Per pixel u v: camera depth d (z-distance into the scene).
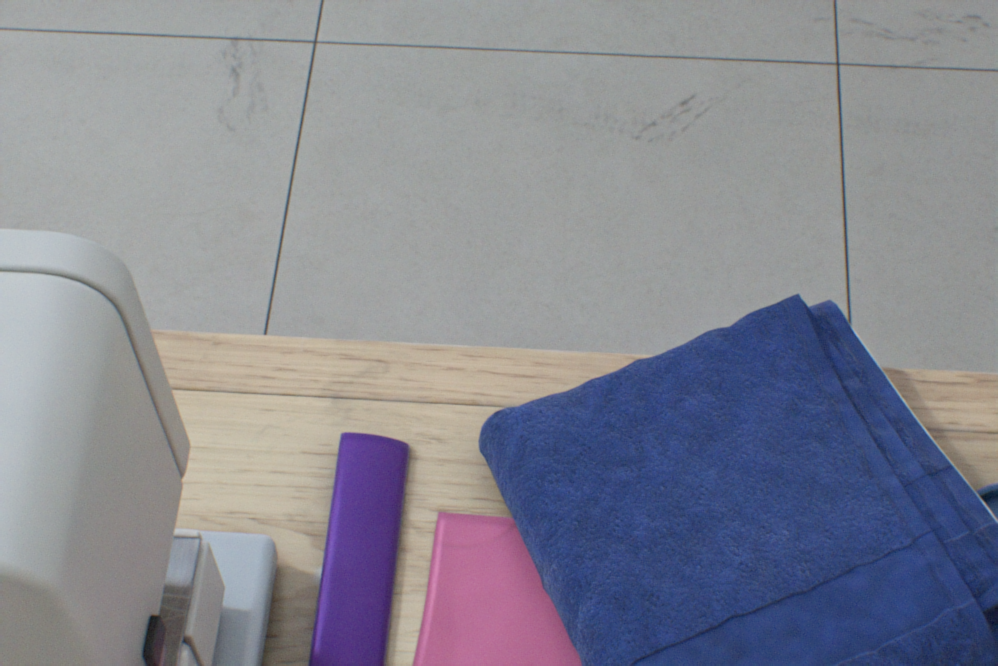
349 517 0.774
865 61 1.930
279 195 1.844
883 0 1.980
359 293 1.773
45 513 0.482
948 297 1.756
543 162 1.861
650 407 0.778
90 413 0.507
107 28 1.979
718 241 1.800
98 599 0.522
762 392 0.781
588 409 0.777
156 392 0.580
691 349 0.793
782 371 0.787
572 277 1.779
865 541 0.738
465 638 0.754
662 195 1.834
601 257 1.792
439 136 1.884
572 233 1.809
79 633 0.506
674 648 0.714
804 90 1.909
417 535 0.782
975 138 1.868
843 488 0.753
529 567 0.772
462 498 0.792
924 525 0.733
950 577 0.718
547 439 0.769
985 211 1.814
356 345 0.838
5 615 0.491
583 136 1.880
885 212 1.816
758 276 1.775
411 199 1.837
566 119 1.893
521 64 1.938
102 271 0.526
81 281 0.521
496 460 0.770
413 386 0.824
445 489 0.794
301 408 0.819
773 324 0.796
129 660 0.563
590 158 1.863
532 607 0.761
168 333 0.843
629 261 1.788
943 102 1.896
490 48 1.952
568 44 1.953
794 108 1.895
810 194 1.831
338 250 1.803
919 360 1.716
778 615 0.721
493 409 0.817
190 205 1.839
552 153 1.868
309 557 0.777
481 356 0.833
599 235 1.807
